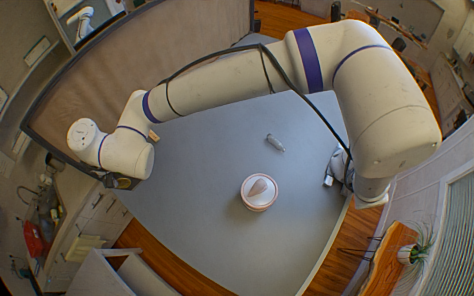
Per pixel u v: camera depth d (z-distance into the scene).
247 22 1.532
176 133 1.072
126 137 0.387
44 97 0.374
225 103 0.363
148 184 0.907
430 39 2.328
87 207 0.913
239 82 0.311
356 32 0.204
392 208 1.386
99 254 0.796
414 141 0.116
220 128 1.080
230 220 0.814
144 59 0.842
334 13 2.446
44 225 0.698
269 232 0.778
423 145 0.115
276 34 3.286
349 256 1.339
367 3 3.068
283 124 1.083
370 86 0.167
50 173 0.902
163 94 0.371
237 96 0.337
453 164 0.697
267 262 0.700
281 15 3.865
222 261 0.708
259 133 1.056
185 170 0.950
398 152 0.131
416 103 0.125
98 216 1.045
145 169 0.390
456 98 1.600
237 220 0.814
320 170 0.927
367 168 0.169
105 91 0.709
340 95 0.225
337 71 0.228
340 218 0.787
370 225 1.478
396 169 0.177
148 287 1.044
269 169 0.944
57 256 0.605
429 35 2.292
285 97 1.192
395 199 1.414
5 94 0.287
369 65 0.174
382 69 0.160
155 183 0.911
